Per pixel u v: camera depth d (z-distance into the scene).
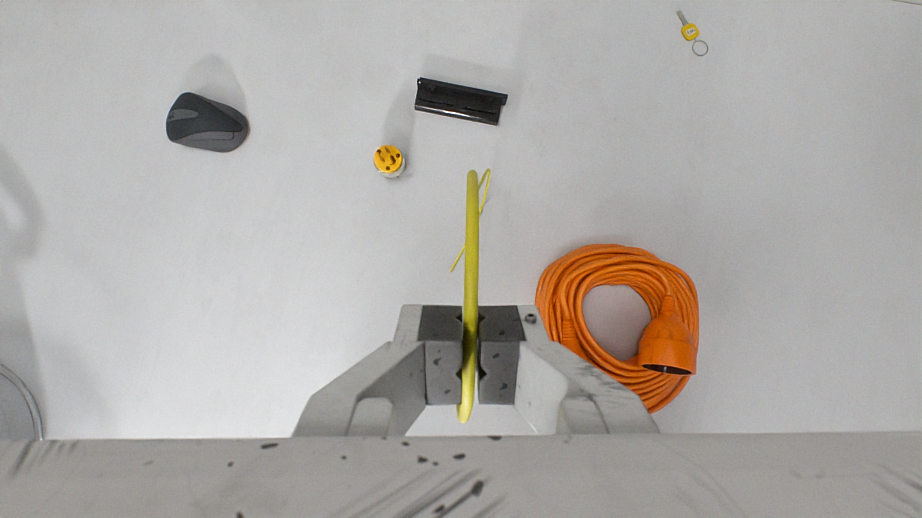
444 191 0.510
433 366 0.081
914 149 0.561
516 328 0.083
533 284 0.507
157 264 0.478
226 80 0.503
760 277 0.529
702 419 0.507
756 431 0.510
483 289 0.502
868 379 0.527
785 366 0.521
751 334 0.521
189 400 0.467
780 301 0.528
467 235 0.092
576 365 0.071
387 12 0.525
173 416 0.464
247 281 0.483
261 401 0.472
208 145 0.475
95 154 0.484
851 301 0.535
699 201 0.532
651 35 0.549
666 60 0.547
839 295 0.534
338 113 0.509
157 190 0.485
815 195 0.545
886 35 0.574
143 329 0.470
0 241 0.468
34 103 0.484
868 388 0.526
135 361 0.466
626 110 0.536
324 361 0.481
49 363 0.460
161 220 0.482
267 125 0.501
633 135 0.534
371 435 0.055
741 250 0.530
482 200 0.498
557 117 0.529
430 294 0.497
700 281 0.523
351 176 0.503
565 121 0.529
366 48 0.519
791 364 0.521
